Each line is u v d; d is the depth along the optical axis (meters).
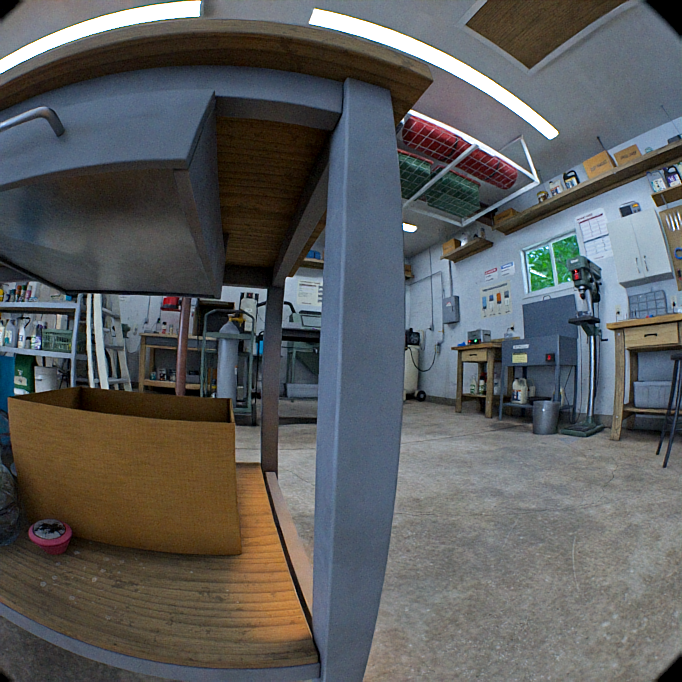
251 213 0.529
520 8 0.610
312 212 0.422
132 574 0.241
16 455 0.237
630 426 1.569
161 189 0.203
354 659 0.174
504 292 3.443
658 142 0.922
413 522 0.867
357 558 0.183
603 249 1.960
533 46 0.901
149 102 0.151
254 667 0.155
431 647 0.310
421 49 1.256
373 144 0.210
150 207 0.230
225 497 0.363
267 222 0.571
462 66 1.332
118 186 0.183
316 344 4.567
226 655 0.157
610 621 0.177
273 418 0.835
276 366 0.847
